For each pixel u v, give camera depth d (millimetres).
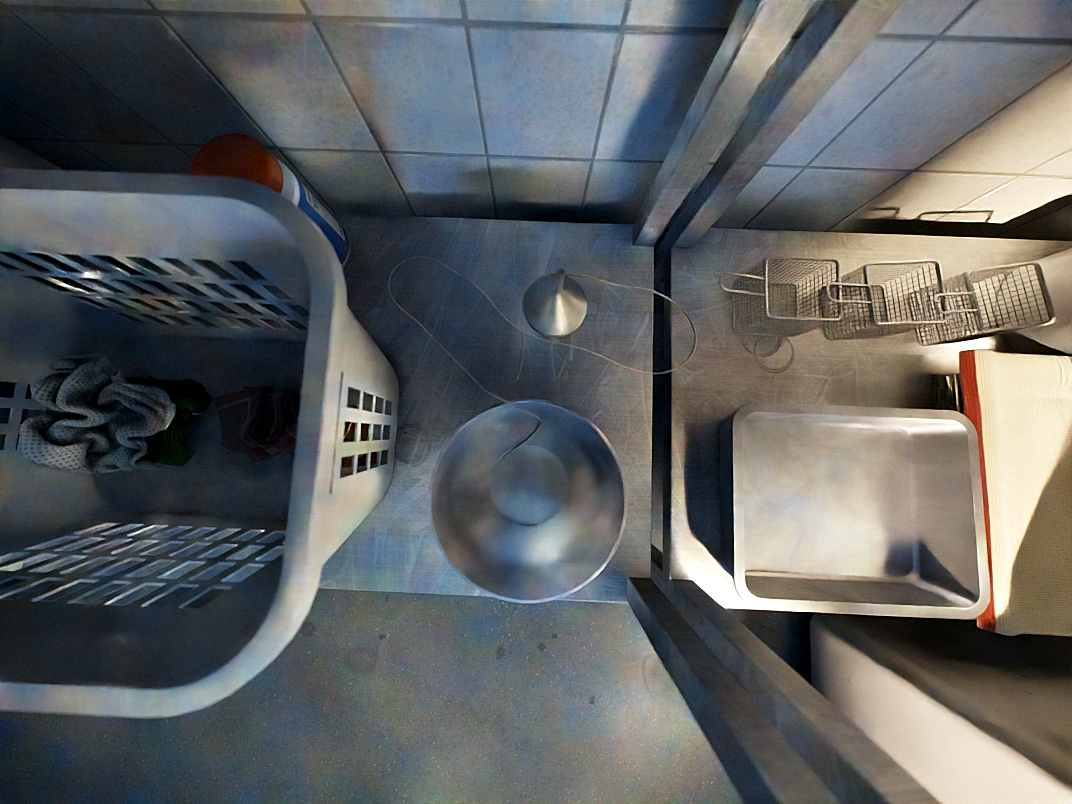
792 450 497
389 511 494
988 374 452
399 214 606
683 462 498
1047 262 480
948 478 452
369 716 653
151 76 381
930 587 458
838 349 513
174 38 342
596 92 377
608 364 513
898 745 469
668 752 644
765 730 233
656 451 698
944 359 510
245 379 510
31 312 423
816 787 195
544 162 476
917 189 496
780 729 267
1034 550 437
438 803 638
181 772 645
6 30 342
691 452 499
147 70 375
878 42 319
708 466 497
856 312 515
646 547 487
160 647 254
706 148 349
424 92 385
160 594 314
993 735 378
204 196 253
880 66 339
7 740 652
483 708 653
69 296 412
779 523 487
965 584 431
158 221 280
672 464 498
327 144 462
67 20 330
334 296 245
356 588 484
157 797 641
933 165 454
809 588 448
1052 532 439
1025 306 484
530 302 499
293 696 657
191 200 256
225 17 323
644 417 505
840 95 369
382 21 321
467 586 483
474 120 417
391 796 639
